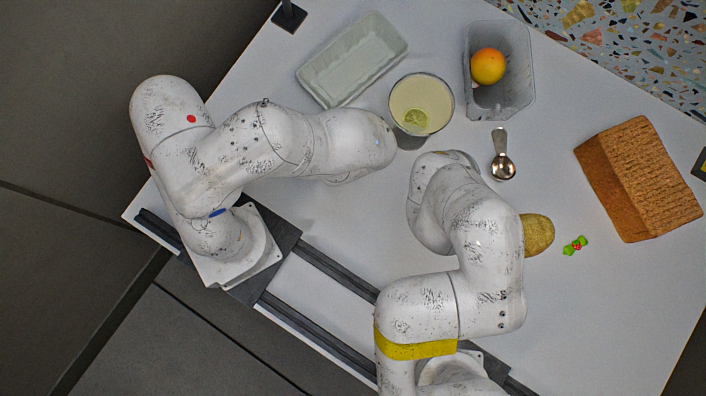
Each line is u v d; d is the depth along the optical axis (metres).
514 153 1.062
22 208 0.936
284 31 1.120
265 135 0.507
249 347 1.677
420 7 1.129
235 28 1.228
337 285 1.012
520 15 1.107
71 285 1.267
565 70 1.098
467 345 0.953
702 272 1.012
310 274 1.016
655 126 1.072
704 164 1.014
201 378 1.659
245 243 0.853
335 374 1.659
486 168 1.057
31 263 1.062
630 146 0.953
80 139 0.964
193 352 1.675
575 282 1.010
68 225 1.099
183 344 1.680
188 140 0.537
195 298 1.709
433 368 0.873
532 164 1.058
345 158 0.616
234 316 1.697
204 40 1.139
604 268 1.015
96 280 1.371
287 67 1.103
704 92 0.996
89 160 1.028
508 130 1.072
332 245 1.027
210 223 0.717
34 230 1.005
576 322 0.995
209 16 1.101
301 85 1.095
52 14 0.742
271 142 0.508
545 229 0.982
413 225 0.725
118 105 1.005
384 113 1.081
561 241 1.026
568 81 1.093
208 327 1.690
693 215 0.926
